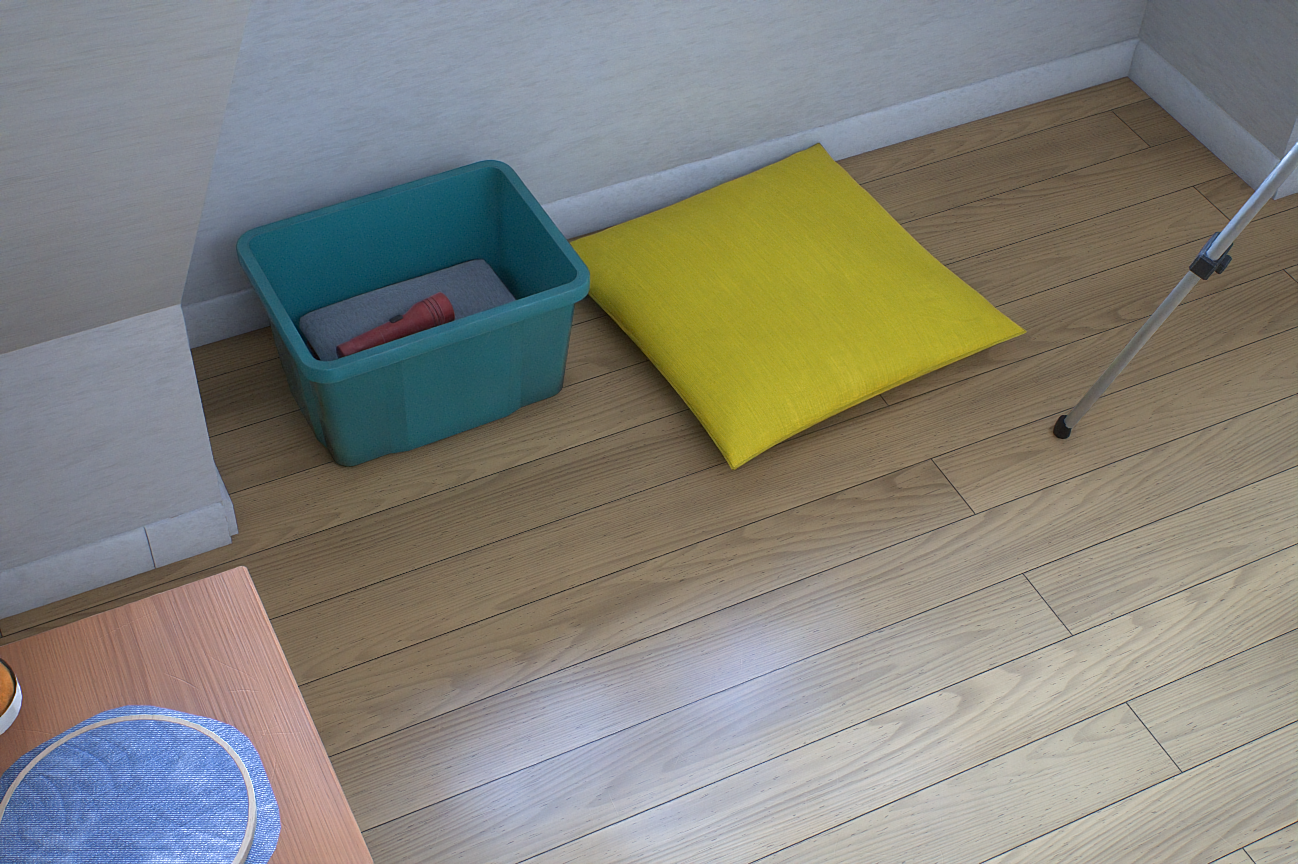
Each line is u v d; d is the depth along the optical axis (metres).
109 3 1.080
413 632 2.226
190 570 2.283
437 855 2.014
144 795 1.331
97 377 2.048
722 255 2.574
